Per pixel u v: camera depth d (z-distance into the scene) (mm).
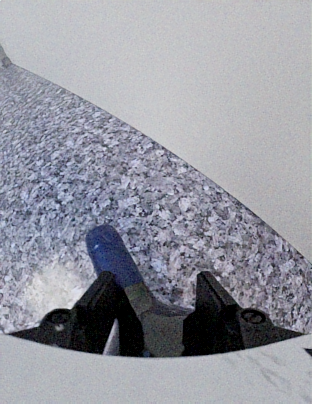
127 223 226
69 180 256
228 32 93
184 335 66
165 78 172
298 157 127
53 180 257
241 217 228
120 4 121
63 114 333
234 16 80
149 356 58
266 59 91
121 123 310
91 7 140
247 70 108
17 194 247
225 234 218
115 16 137
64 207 236
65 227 223
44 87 404
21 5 199
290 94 97
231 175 214
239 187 218
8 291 182
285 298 177
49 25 212
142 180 254
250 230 219
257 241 212
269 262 199
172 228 222
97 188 249
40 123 324
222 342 52
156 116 236
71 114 331
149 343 63
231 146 181
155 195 243
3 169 272
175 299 185
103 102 309
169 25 116
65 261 203
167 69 160
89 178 257
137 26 135
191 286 191
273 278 190
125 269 107
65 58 271
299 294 178
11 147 297
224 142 184
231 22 85
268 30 74
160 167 264
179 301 184
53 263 202
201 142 212
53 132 308
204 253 208
